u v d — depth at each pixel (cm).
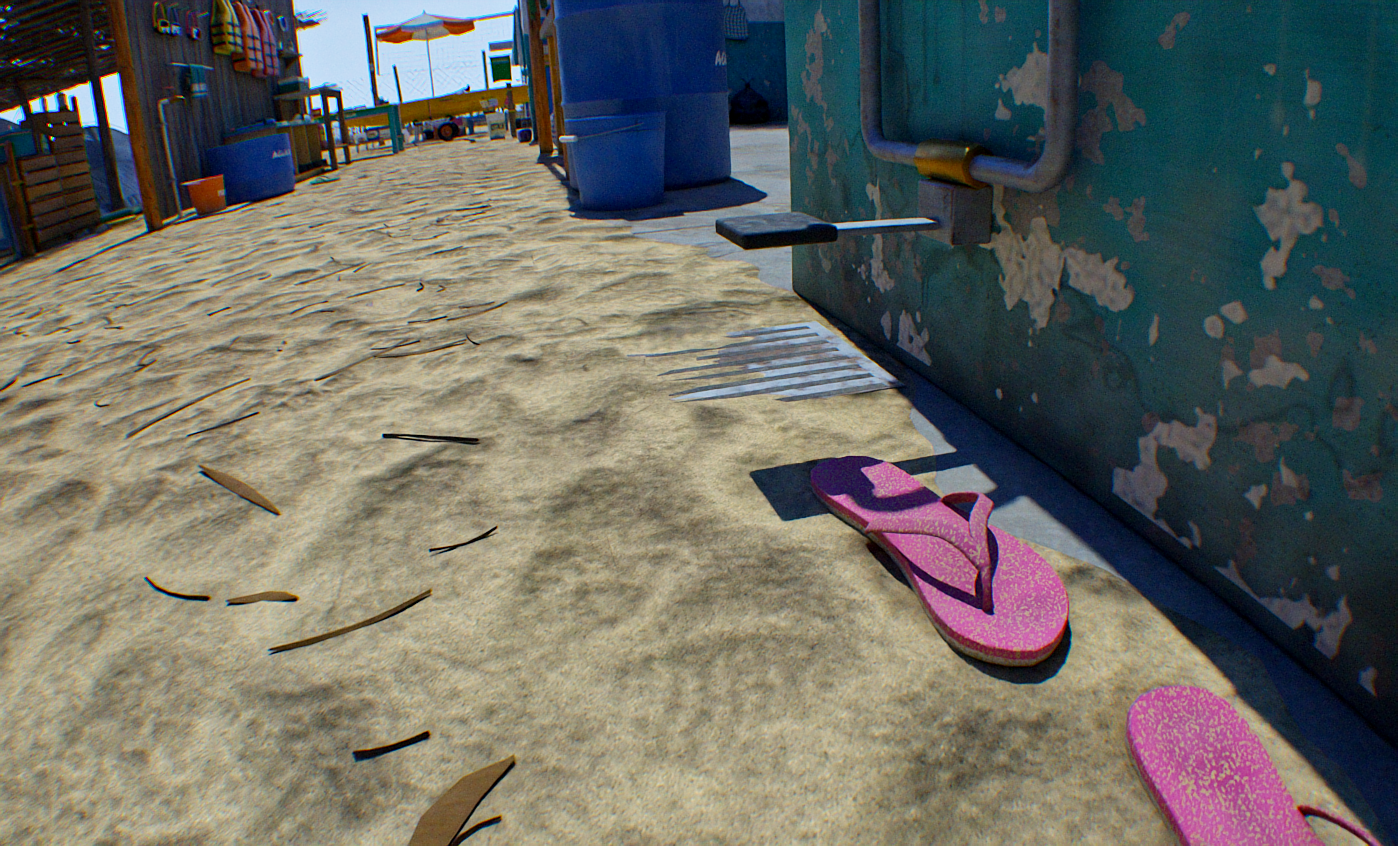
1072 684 37.1
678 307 106.1
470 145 705.9
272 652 43.4
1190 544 43.9
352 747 36.6
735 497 57.9
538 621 46.2
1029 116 52.6
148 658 42.2
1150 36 38.7
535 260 146.6
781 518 54.8
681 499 58.2
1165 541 46.5
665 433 68.8
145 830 30.0
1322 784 27.6
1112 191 46.0
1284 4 28.6
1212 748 30.3
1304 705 32.5
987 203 59.8
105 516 60.9
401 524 57.6
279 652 43.4
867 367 81.2
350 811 32.9
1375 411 29.2
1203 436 41.8
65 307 172.5
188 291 160.8
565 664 42.5
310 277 155.1
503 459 67.1
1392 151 25.2
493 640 44.6
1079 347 52.9
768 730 36.7
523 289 126.1
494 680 41.4
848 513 53.4
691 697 39.7
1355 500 31.0
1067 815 29.4
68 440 79.6
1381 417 28.8
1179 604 42.0
